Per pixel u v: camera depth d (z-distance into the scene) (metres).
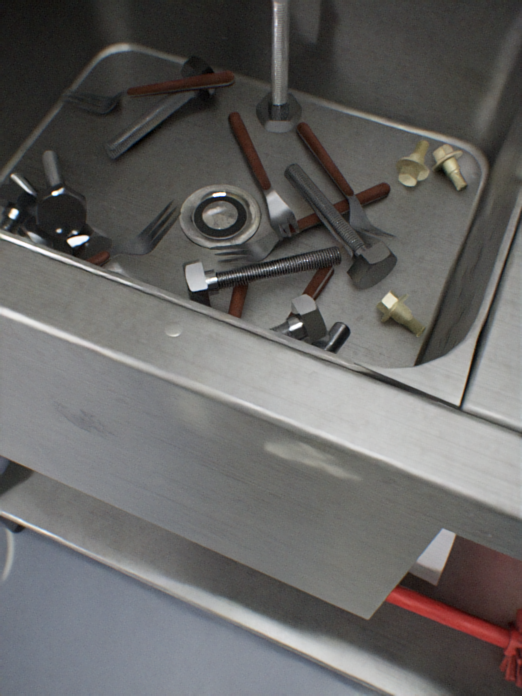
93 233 0.648
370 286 0.666
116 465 0.473
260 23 0.742
